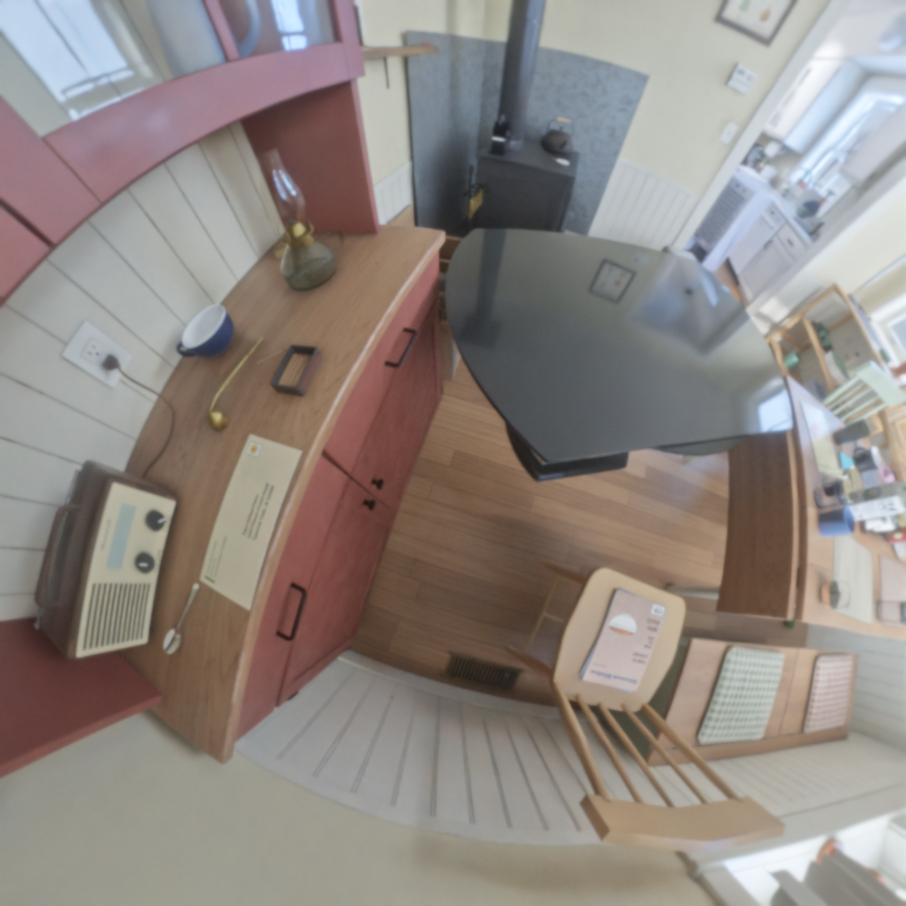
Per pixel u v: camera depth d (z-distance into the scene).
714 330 0.667
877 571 0.460
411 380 0.802
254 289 0.492
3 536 0.153
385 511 0.954
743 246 1.719
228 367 0.433
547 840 0.299
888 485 0.349
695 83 0.566
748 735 0.529
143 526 0.282
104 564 0.215
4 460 0.151
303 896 0.134
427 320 0.723
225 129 0.251
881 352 0.704
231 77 0.104
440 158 1.050
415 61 0.484
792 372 1.530
